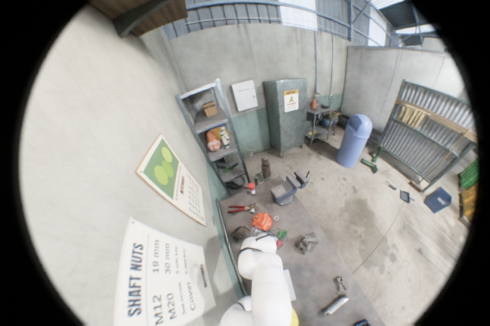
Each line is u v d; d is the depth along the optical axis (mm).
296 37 1274
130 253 106
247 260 238
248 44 1231
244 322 111
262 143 2585
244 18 987
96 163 107
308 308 286
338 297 276
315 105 1995
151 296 87
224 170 1697
